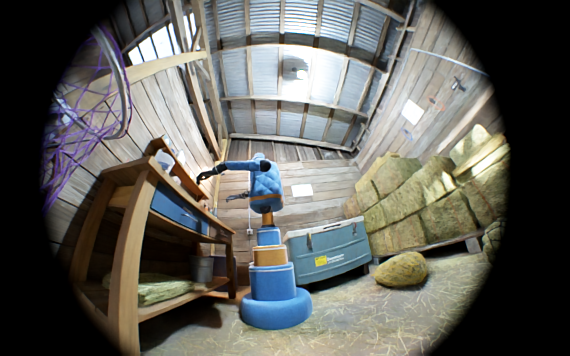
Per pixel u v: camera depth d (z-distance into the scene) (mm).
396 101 1314
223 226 1076
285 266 732
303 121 2919
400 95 1177
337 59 1539
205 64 1522
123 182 364
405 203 842
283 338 299
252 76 2093
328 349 174
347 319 342
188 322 326
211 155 3007
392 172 1039
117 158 395
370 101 2052
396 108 1364
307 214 2216
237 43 1477
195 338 216
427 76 569
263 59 1794
